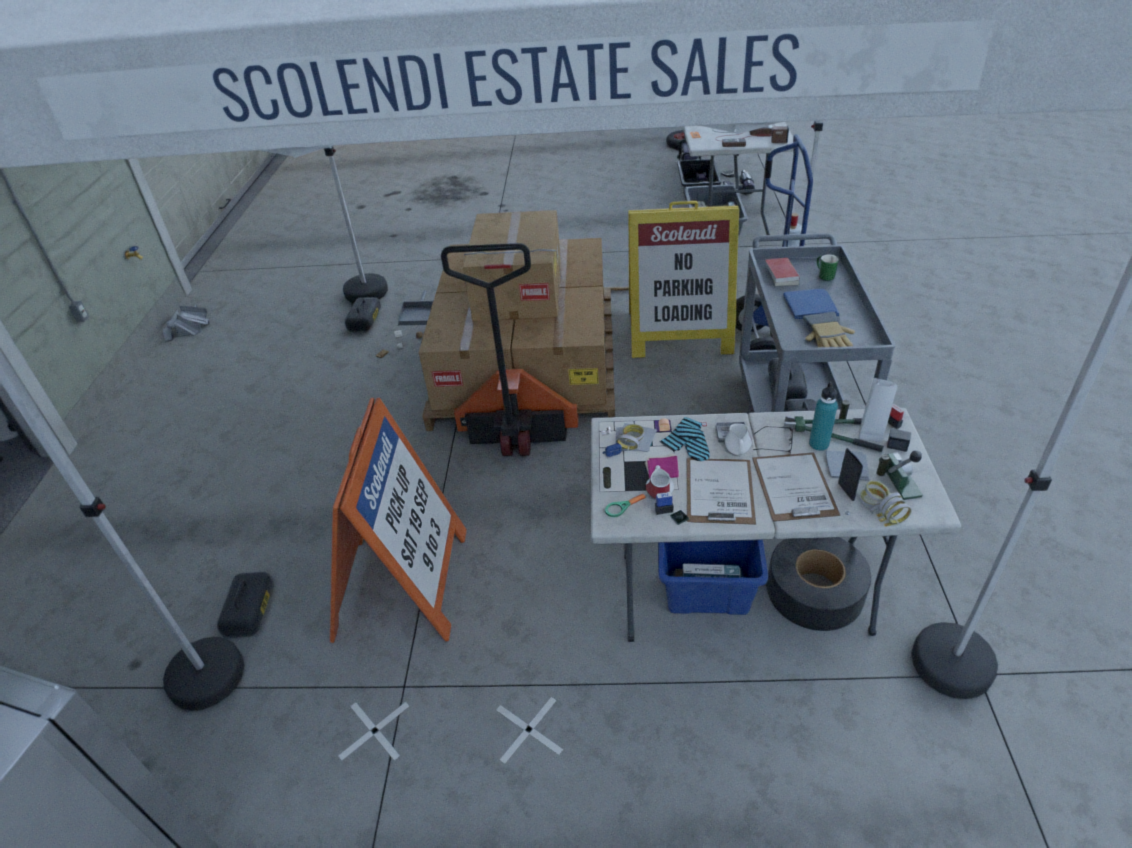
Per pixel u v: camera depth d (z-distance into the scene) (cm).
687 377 437.6
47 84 153.5
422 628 319.3
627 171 660.8
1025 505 232.4
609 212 602.5
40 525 377.0
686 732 278.5
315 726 288.3
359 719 289.6
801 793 259.4
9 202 380.4
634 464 280.3
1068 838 242.3
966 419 397.3
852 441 280.5
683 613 316.9
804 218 377.7
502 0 145.5
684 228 421.8
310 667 307.9
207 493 387.9
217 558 354.5
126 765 202.8
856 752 268.9
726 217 418.7
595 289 422.6
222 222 632.1
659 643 307.5
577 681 296.8
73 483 232.0
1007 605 310.6
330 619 305.6
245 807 266.1
